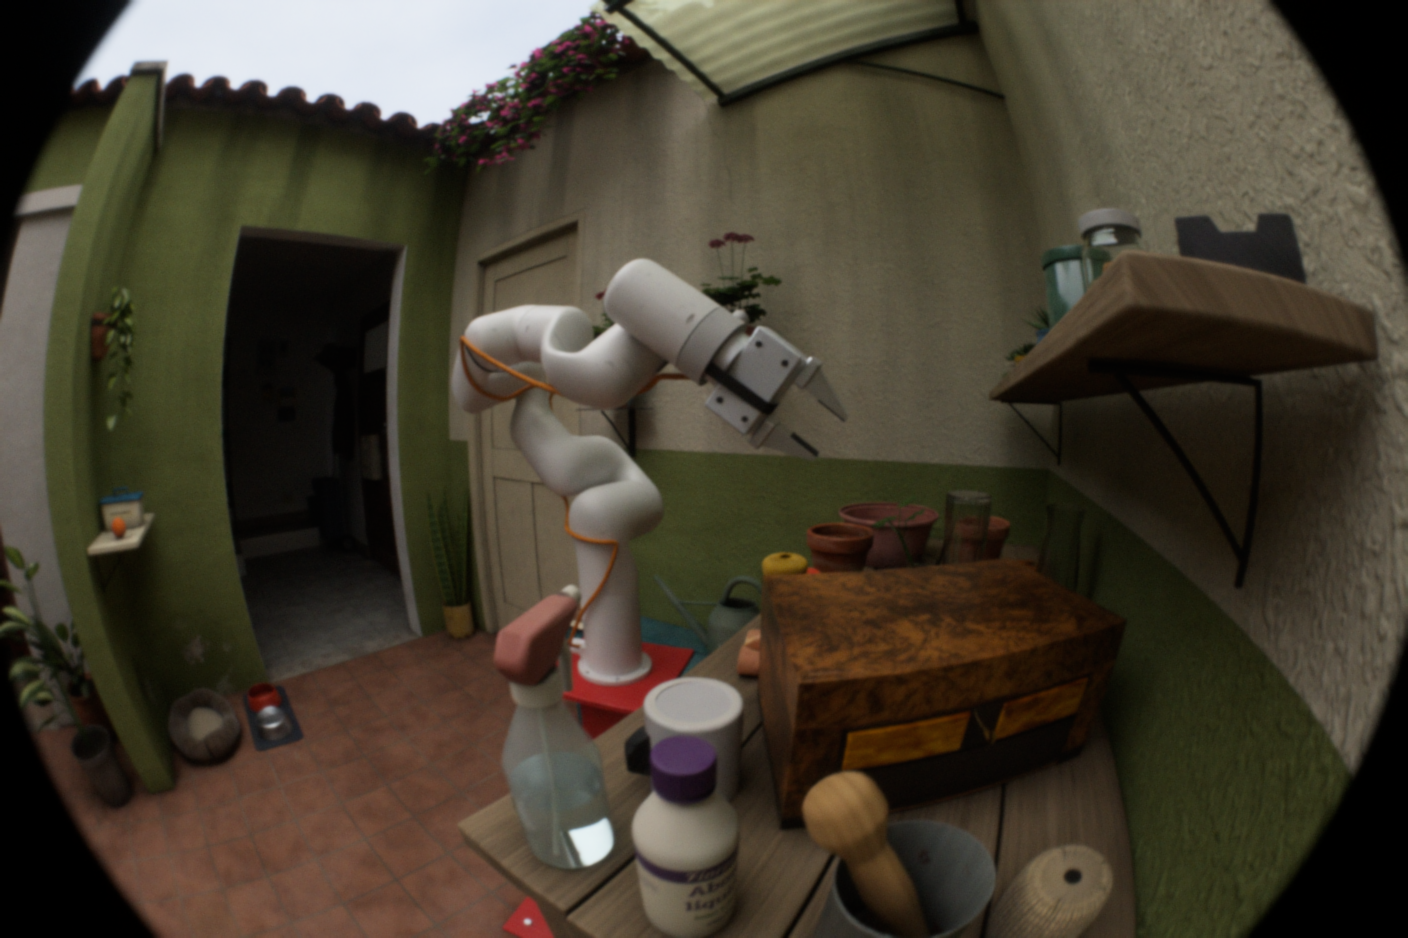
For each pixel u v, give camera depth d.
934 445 1.180
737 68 1.224
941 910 0.166
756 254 1.398
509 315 0.643
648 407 1.653
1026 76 0.599
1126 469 0.448
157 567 0.933
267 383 3.240
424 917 0.598
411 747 1.301
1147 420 0.376
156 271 0.836
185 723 0.776
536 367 0.778
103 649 0.401
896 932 0.144
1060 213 0.676
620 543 0.694
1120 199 0.358
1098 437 0.584
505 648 0.244
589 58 1.259
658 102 1.533
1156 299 0.097
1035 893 0.131
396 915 0.567
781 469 1.419
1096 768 0.271
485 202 2.134
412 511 2.190
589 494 0.696
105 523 0.579
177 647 0.958
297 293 3.239
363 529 3.397
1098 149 0.378
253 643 1.339
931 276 1.136
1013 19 0.501
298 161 1.347
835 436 1.325
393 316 2.087
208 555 1.189
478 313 2.229
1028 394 0.650
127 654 0.561
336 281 3.216
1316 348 0.055
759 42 1.095
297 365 3.567
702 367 0.436
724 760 0.331
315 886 0.525
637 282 0.437
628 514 0.709
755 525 1.477
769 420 0.451
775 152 1.324
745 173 1.386
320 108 1.355
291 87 1.043
